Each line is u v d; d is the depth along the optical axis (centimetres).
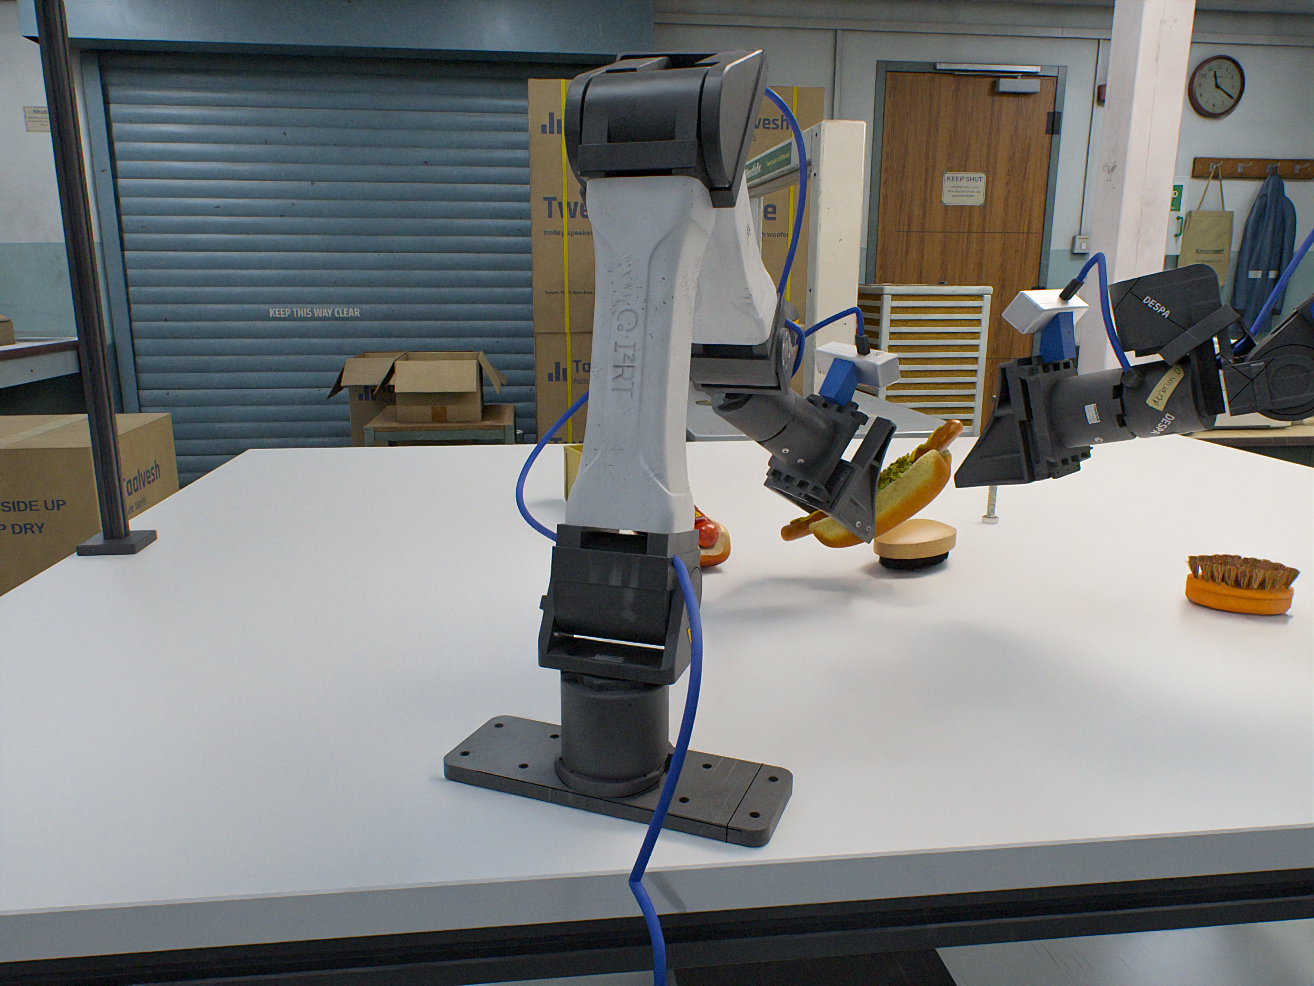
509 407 349.7
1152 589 91.3
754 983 97.0
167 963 47.1
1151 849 51.1
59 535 181.0
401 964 48.8
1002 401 78.8
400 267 421.0
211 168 404.2
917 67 433.4
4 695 67.5
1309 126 462.7
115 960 46.8
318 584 92.0
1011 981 118.6
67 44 93.3
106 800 54.0
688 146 50.6
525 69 411.5
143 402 418.7
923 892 50.1
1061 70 441.7
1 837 50.4
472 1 378.0
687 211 51.5
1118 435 73.3
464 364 310.1
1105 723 63.7
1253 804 53.9
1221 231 460.8
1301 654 75.6
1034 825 51.8
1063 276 464.3
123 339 410.3
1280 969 120.8
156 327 413.2
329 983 48.4
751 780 54.3
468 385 305.7
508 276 427.5
